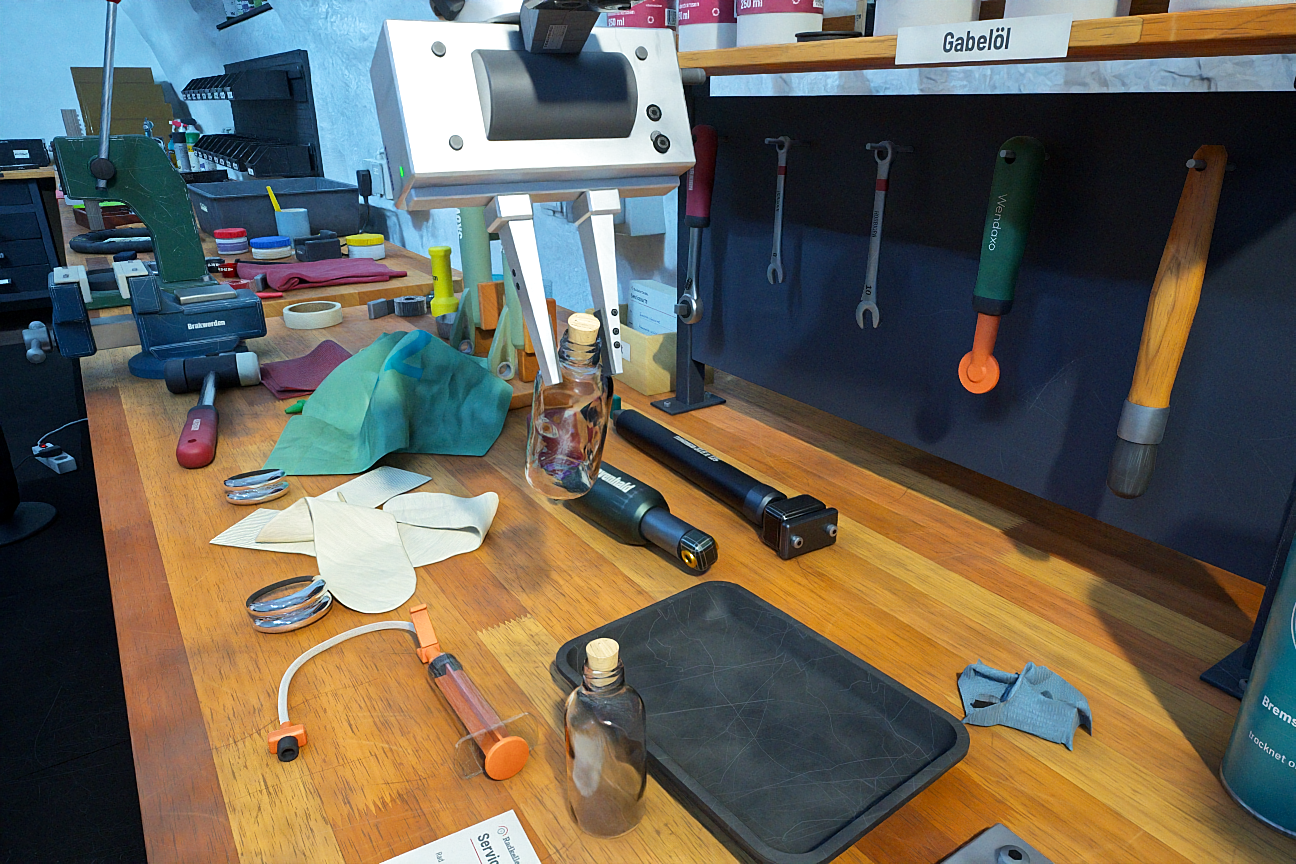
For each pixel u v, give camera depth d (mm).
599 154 386
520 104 356
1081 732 483
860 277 731
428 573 651
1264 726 414
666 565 659
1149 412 504
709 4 668
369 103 2148
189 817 431
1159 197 517
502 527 720
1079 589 623
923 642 564
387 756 470
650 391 1033
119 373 1136
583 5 326
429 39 355
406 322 1384
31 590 2200
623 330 1052
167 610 606
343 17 2017
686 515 738
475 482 805
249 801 440
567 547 687
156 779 455
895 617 591
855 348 754
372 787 449
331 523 670
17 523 2480
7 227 4474
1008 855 384
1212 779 450
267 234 2146
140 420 968
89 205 1475
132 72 4897
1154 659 545
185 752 474
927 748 465
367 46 1979
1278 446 492
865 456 856
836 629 579
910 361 705
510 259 394
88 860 1415
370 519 687
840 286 753
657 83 400
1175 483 545
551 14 345
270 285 1619
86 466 2945
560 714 501
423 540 695
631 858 406
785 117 765
